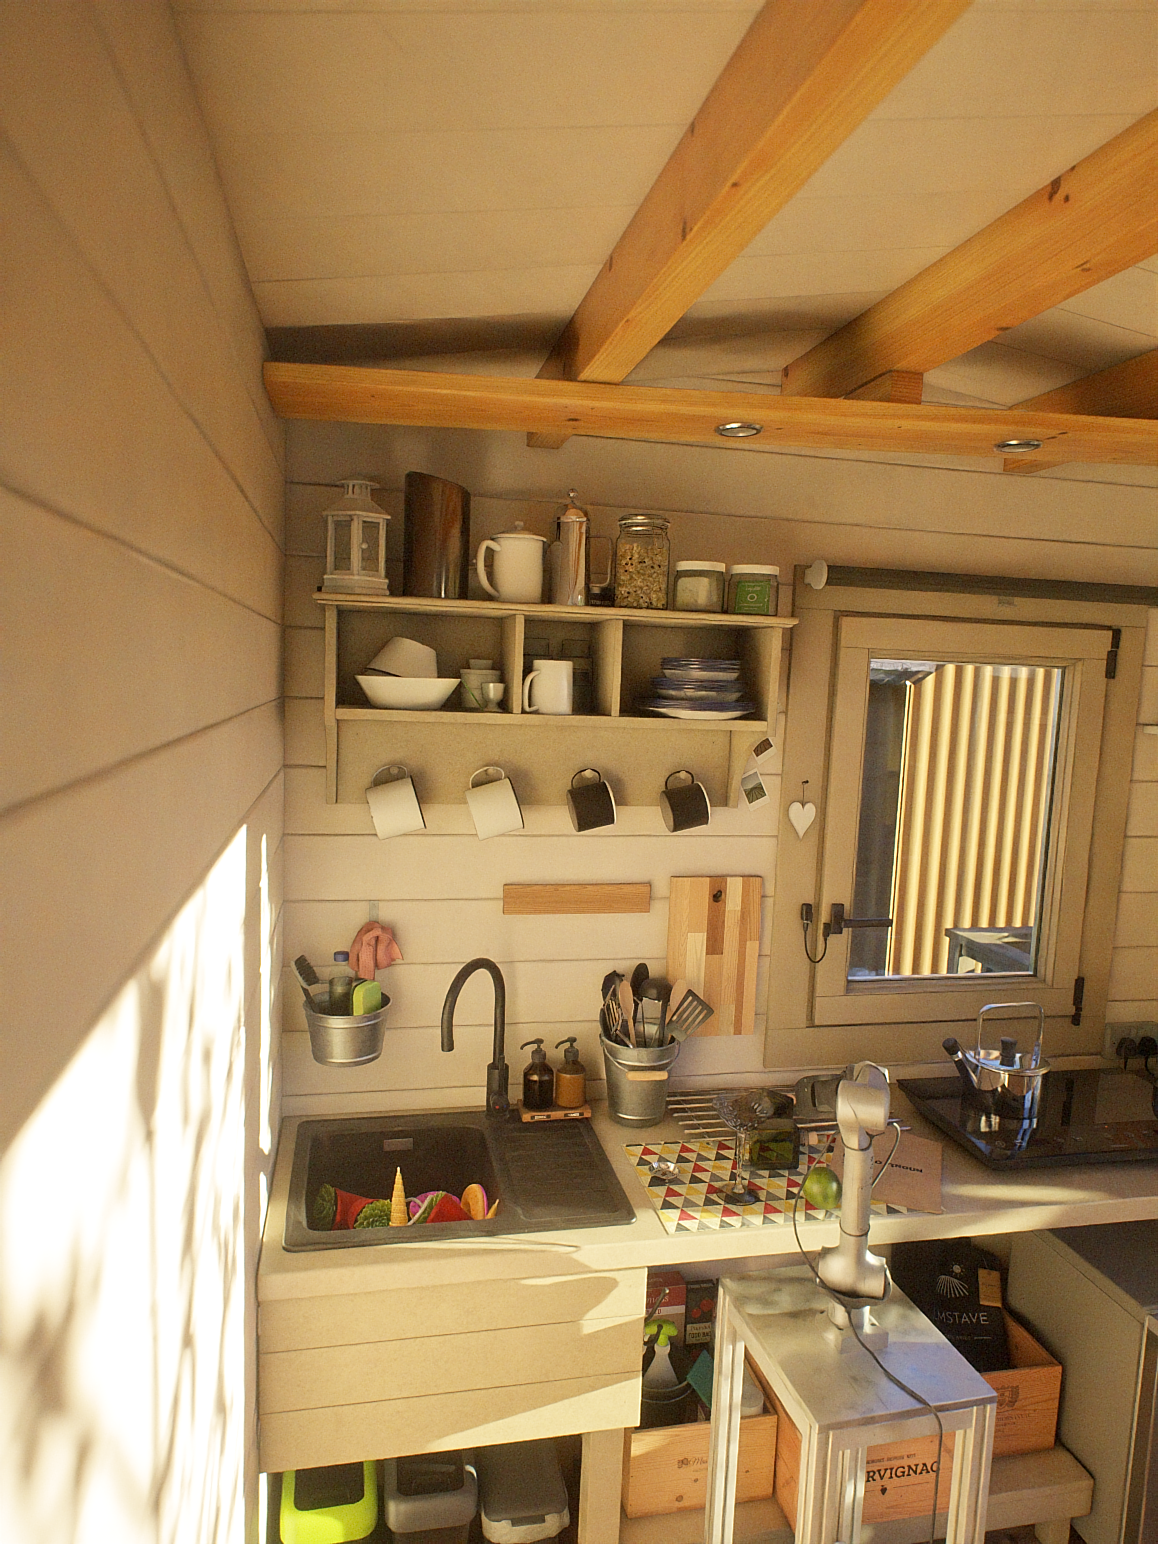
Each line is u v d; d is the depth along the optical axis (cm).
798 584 222.3
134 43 64.9
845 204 132.1
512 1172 192.9
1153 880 253.9
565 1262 168.7
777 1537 199.6
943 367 213.8
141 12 66.8
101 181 57.6
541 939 221.4
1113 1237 229.6
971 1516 157.5
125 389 63.7
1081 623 238.6
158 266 73.8
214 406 102.3
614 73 94.2
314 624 203.3
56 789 52.2
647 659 217.5
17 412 43.9
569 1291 172.7
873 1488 200.7
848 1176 159.4
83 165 53.9
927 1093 222.4
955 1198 190.0
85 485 54.9
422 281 140.4
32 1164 47.5
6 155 41.9
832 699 228.1
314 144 100.3
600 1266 170.1
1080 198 127.3
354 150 102.4
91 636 56.4
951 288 155.0
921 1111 223.6
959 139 117.2
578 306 159.2
